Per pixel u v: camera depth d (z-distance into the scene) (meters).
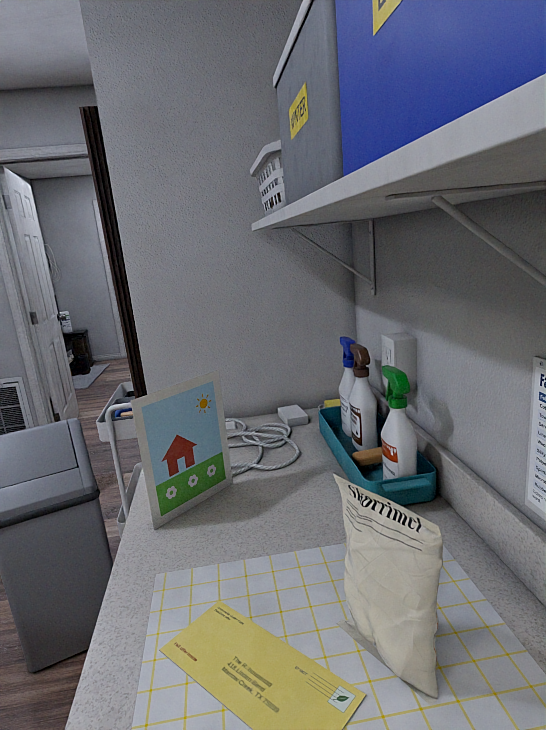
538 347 0.594
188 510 0.922
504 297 0.651
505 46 0.203
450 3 0.240
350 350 1.092
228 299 1.297
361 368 1.054
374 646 0.578
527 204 0.582
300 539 0.801
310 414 1.359
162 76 1.139
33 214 3.842
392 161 0.287
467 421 0.794
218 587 0.706
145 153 1.177
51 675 1.671
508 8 0.199
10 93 2.859
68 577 1.661
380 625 0.524
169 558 0.784
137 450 3.506
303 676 0.547
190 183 1.209
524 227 0.592
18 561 1.571
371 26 0.343
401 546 0.495
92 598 1.718
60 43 2.309
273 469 1.054
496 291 0.668
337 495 0.925
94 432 3.949
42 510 1.568
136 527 0.882
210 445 0.950
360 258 1.249
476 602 0.632
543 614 0.604
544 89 0.158
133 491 1.945
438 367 0.876
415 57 0.284
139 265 1.244
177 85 1.148
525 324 0.614
